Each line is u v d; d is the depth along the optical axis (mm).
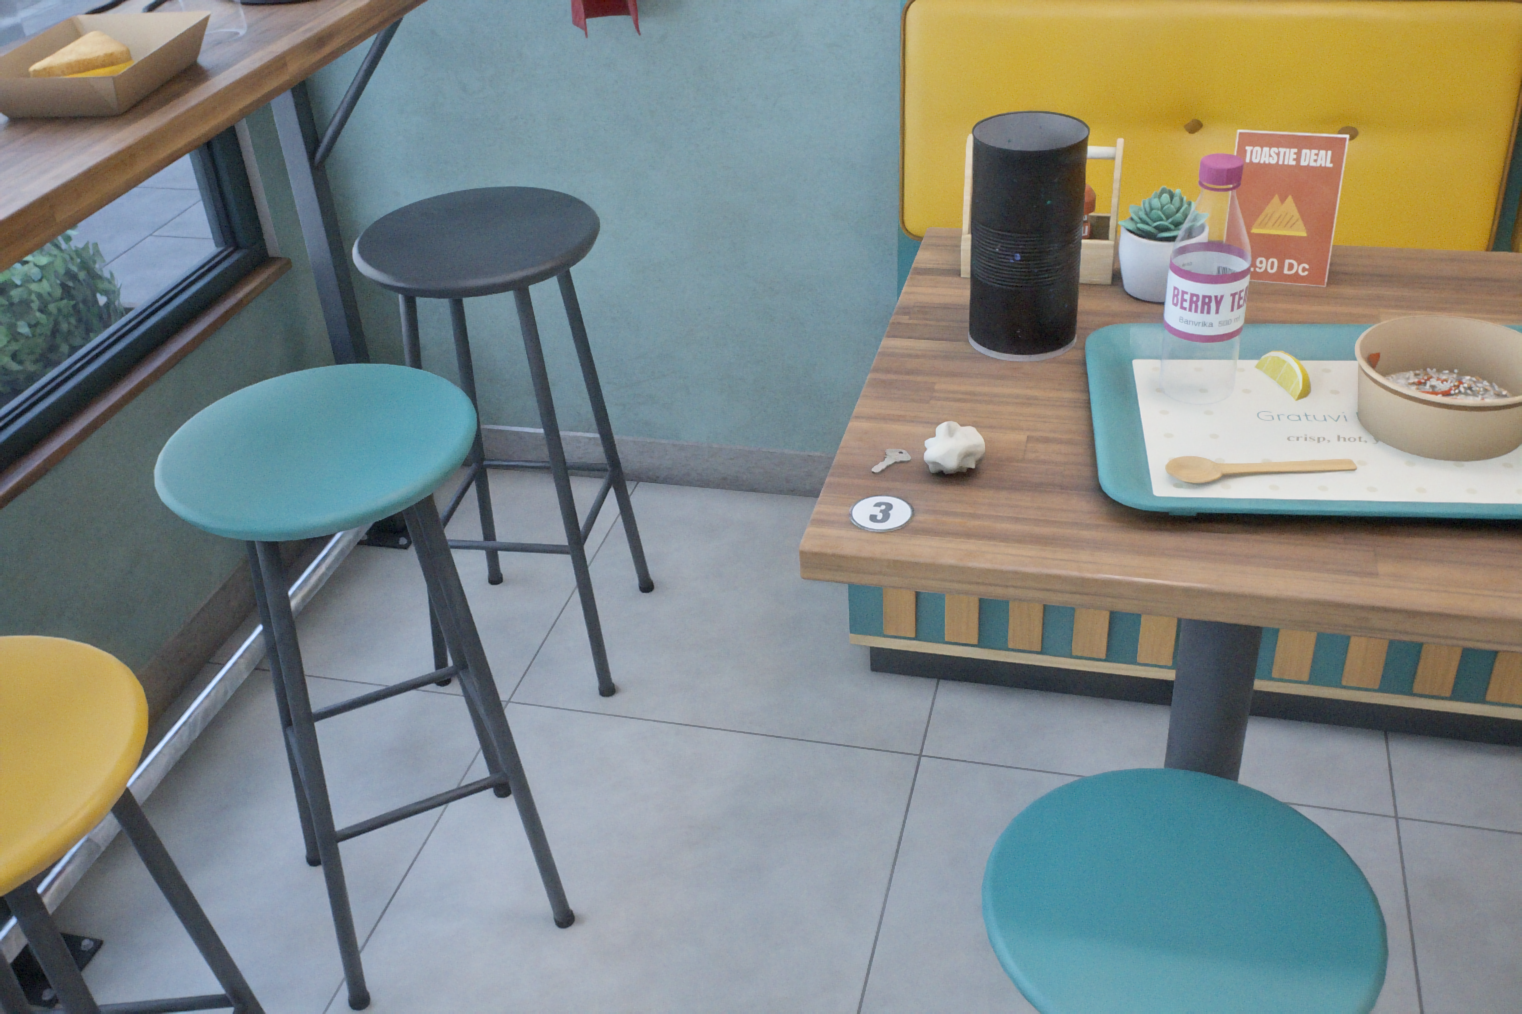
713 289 2363
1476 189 1858
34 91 1415
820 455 2483
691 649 2210
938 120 1990
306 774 1544
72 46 1503
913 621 2012
